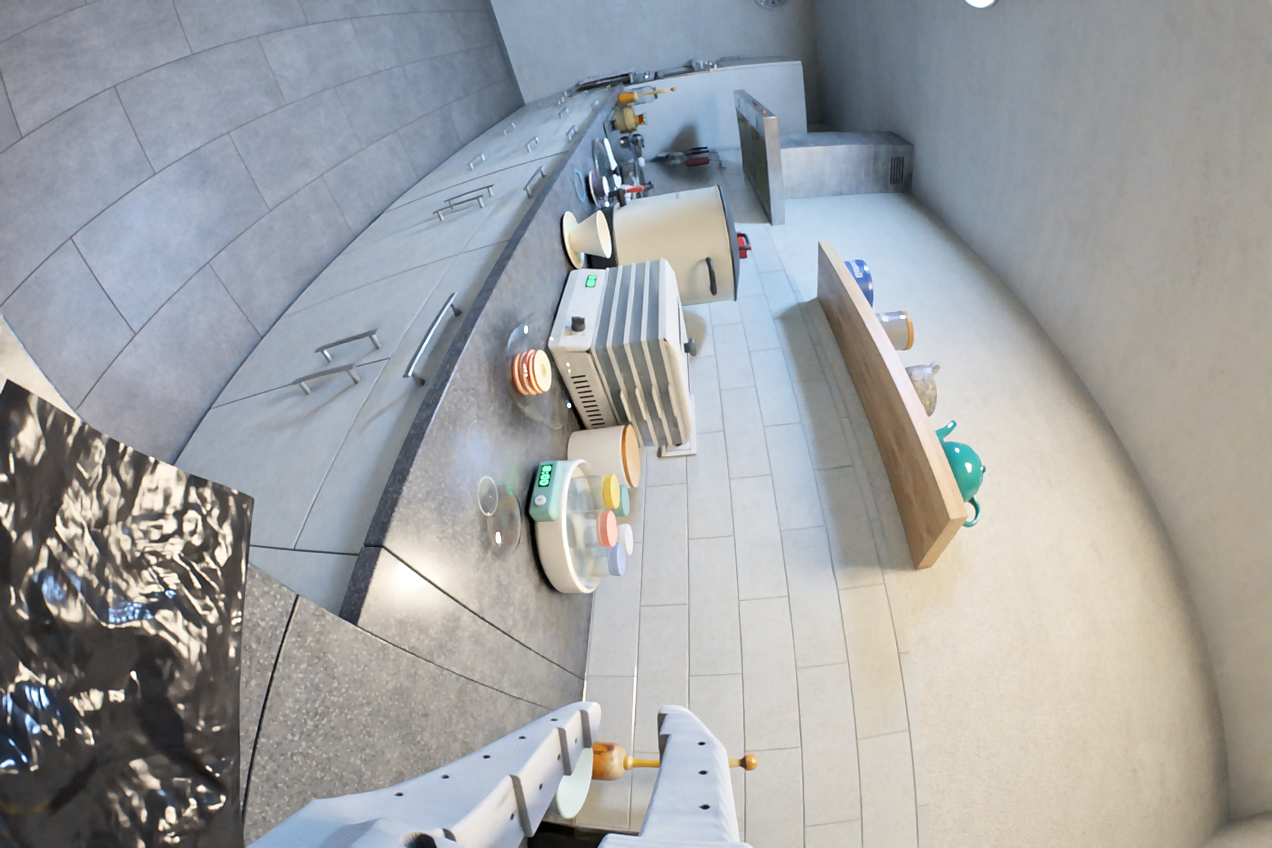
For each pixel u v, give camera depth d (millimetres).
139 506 153
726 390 1254
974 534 812
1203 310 450
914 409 811
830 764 607
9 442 70
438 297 741
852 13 1782
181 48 529
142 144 528
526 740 77
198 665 156
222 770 141
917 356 1187
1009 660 620
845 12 1858
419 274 850
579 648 814
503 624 560
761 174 1895
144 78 457
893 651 710
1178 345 551
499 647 538
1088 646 559
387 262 979
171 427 716
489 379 614
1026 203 1062
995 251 1331
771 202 1793
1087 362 929
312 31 1002
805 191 2008
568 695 724
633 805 632
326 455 520
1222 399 422
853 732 634
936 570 792
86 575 108
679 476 1099
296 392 665
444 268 830
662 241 1134
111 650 110
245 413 681
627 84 2461
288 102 994
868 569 832
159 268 663
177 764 119
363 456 499
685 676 783
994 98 1016
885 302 1376
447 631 440
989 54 927
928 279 1415
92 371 499
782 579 869
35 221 291
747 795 607
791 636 787
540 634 663
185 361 762
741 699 730
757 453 1091
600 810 633
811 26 2421
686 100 2525
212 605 182
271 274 1041
